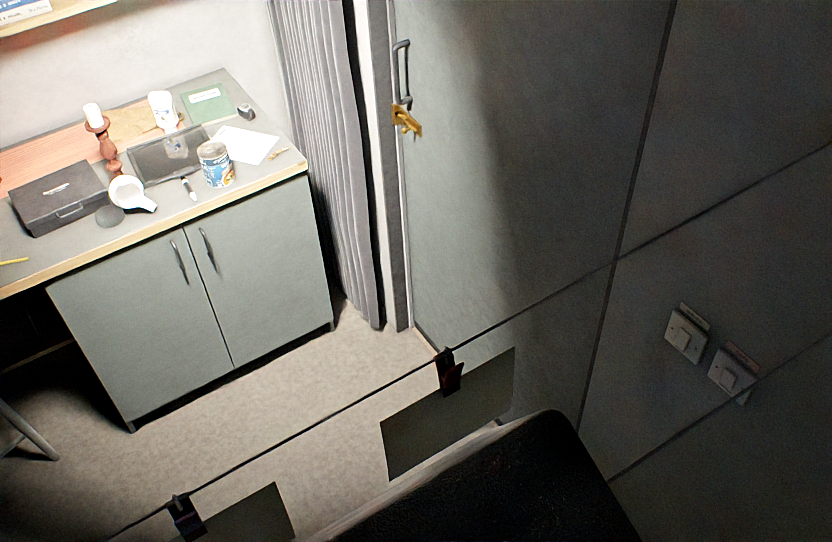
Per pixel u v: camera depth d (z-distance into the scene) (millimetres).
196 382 2789
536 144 1753
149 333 2512
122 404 2652
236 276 2564
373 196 2606
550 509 288
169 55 2637
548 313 2054
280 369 2964
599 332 1730
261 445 2743
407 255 2753
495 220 2084
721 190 1223
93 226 2236
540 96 1659
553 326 2062
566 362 2088
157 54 2612
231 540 787
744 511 1549
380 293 3015
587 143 1589
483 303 2391
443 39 1906
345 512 2554
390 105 2278
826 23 952
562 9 1475
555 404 2262
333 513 2554
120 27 2487
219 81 2713
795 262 1157
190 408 2865
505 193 1973
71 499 2640
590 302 1848
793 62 1014
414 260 2746
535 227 1917
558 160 1705
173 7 2540
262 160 2400
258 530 803
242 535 792
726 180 1205
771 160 1114
